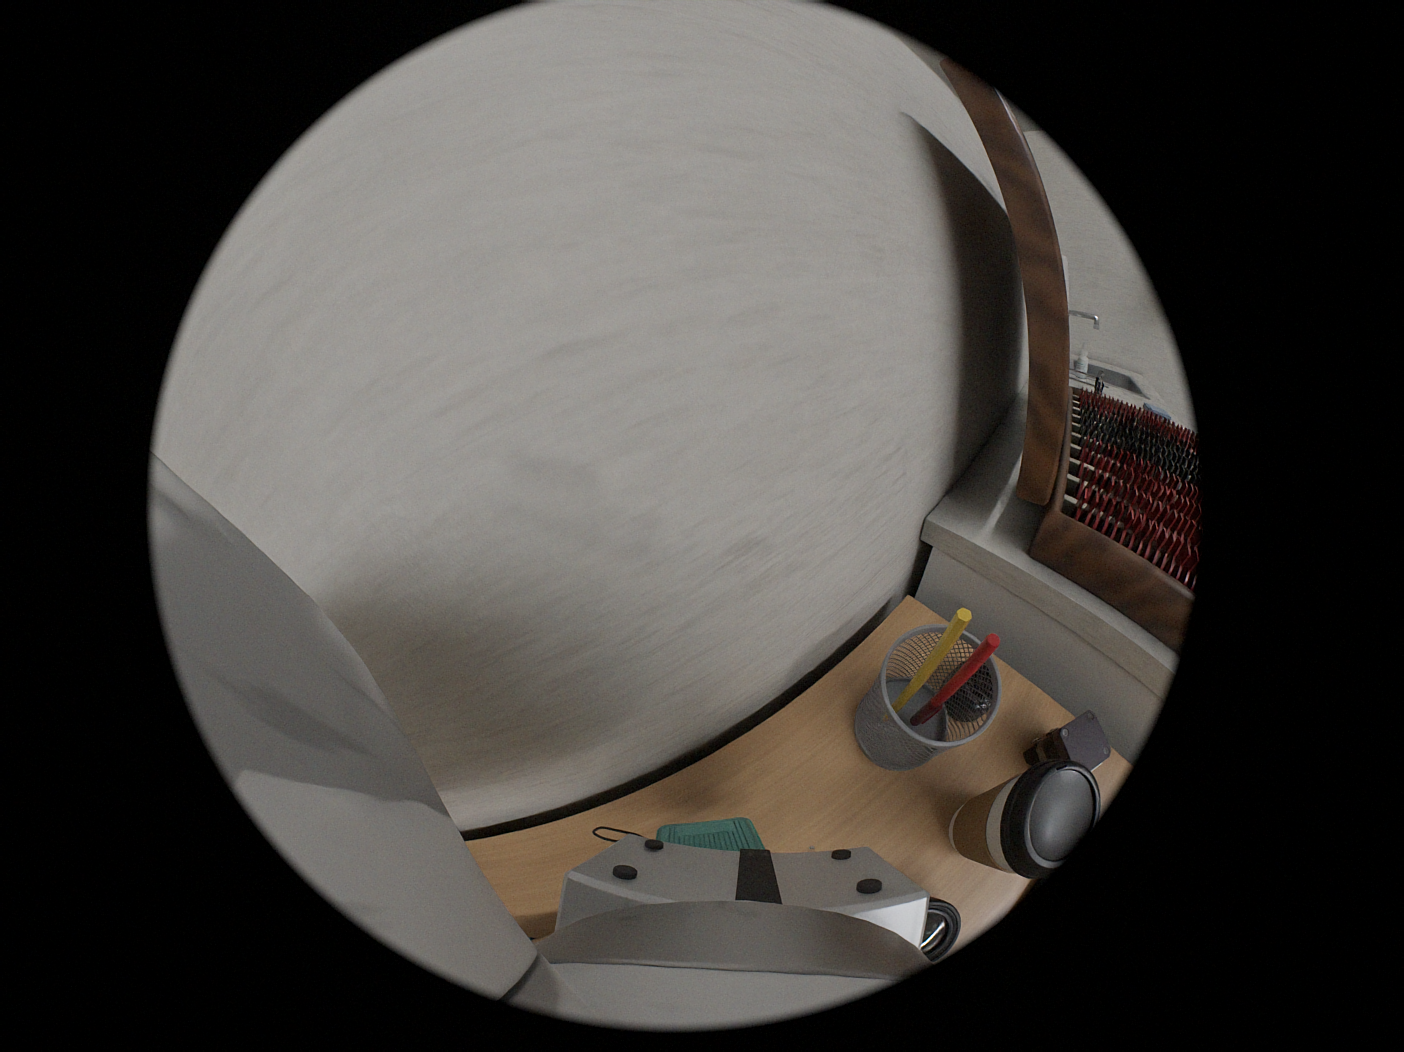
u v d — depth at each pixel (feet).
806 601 0.606
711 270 0.259
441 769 0.375
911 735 0.335
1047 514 0.427
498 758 0.423
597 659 0.411
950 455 0.740
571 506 0.305
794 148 0.209
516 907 0.297
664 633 0.447
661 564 0.387
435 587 0.267
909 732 0.340
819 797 0.481
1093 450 0.480
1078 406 0.720
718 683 0.597
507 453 0.256
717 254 0.253
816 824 0.426
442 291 0.171
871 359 0.409
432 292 0.167
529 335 0.222
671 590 0.414
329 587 0.202
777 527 0.457
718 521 0.399
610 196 0.189
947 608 0.799
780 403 0.365
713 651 0.528
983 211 0.414
